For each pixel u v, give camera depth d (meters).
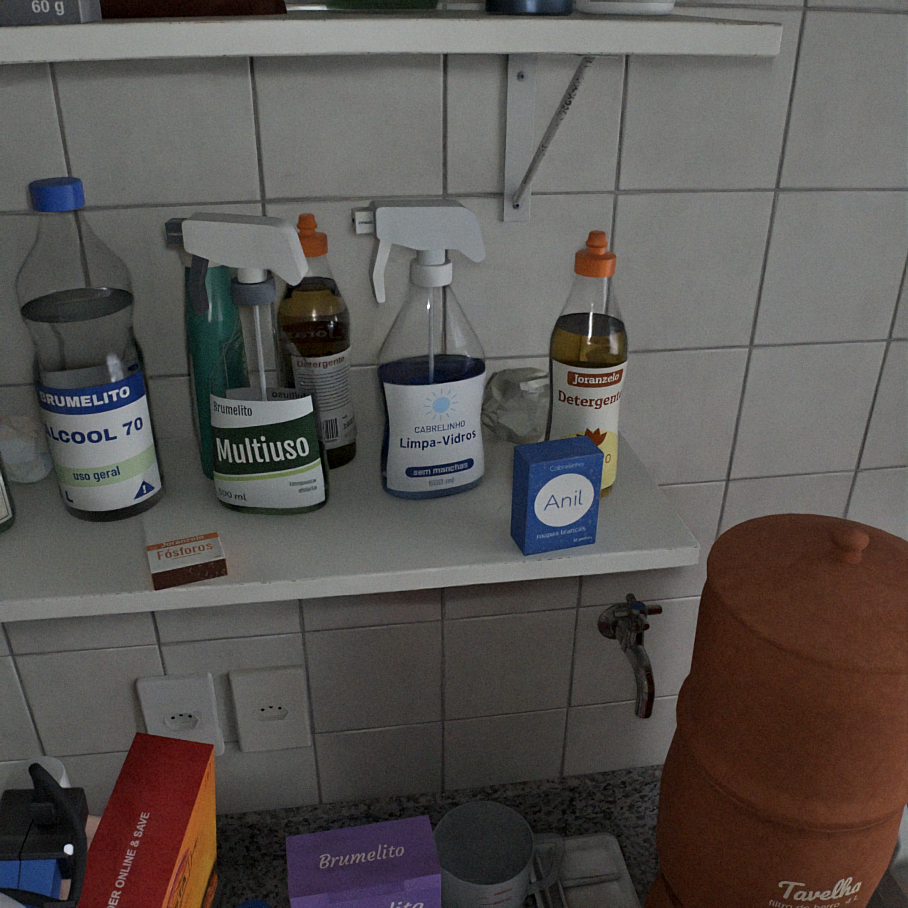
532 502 0.626
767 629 0.693
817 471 0.944
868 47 0.737
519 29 0.471
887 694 0.670
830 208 0.803
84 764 0.987
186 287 0.679
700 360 0.858
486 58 0.699
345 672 0.978
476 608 0.962
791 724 0.704
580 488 0.633
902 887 1.020
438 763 1.068
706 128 0.751
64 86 0.662
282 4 0.549
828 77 0.745
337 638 0.954
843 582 0.710
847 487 0.961
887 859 0.804
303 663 0.963
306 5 0.662
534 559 0.644
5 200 0.694
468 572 0.639
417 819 0.913
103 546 0.654
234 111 0.690
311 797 1.064
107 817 0.608
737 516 0.956
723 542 0.799
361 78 0.693
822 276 0.835
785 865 0.769
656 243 0.795
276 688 0.963
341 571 0.629
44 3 0.434
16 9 0.433
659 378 0.861
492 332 0.812
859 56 0.740
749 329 0.850
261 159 0.711
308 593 0.627
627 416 0.876
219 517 0.691
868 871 0.783
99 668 0.927
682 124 0.747
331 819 1.056
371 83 0.696
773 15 0.714
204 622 0.918
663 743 1.112
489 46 0.473
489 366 0.828
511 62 0.699
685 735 0.820
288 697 0.971
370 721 1.018
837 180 0.791
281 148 0.709
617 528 0.681
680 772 0.845
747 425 0.902
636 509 0.705
